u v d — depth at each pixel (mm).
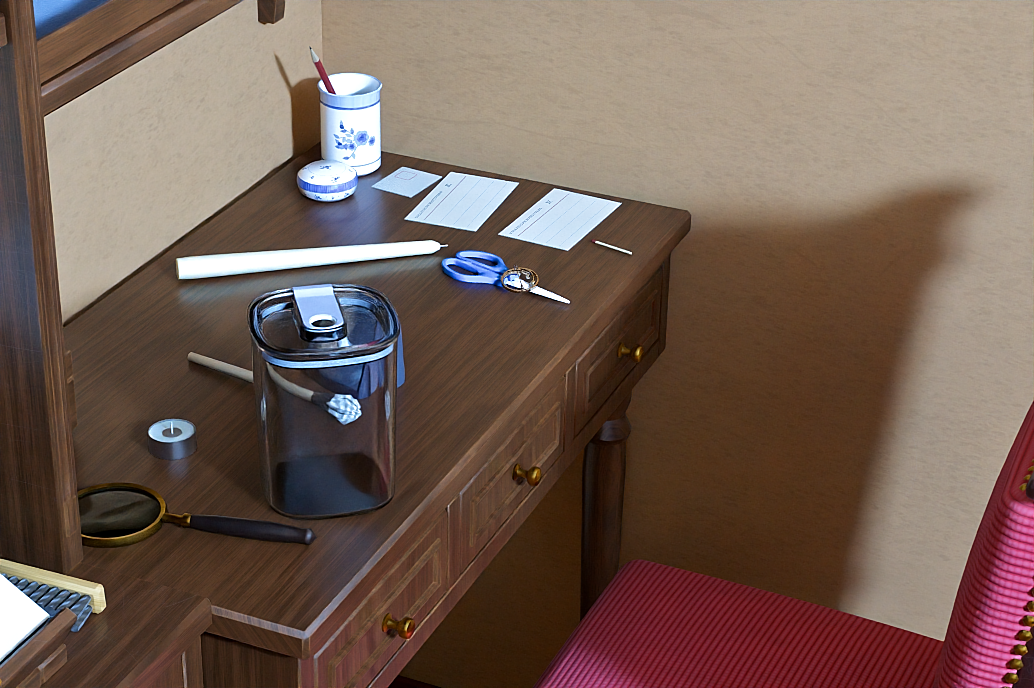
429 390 1845
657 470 2370
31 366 1481
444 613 1815
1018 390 2153
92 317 1952
